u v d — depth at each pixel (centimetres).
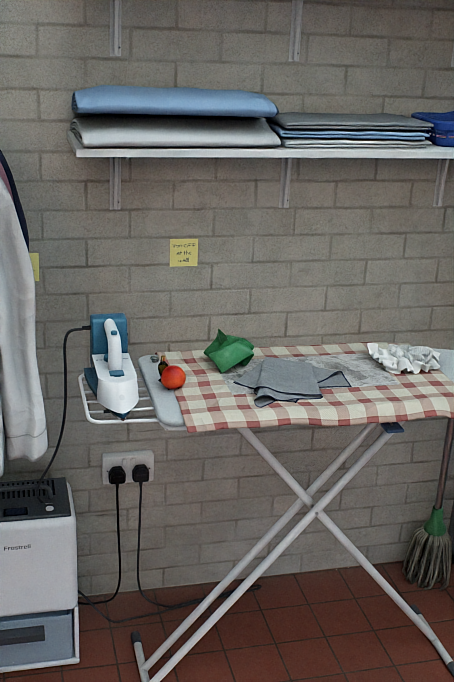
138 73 218.6
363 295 256.0
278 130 210.1
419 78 236.0
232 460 266.0
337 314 256.3
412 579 284.1
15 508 226.2
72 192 225.5
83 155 196.2
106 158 224.4
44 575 228.9
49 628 235.6
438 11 230.6
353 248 249.8
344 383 211.5
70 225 228.5
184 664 245.7
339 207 244.2
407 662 250.3
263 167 235.0
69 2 208.9
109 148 197.9
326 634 260.0
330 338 258.6
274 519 277.5
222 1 217.0
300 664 247.7
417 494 287.3
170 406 196.3
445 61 236.0
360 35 228.1
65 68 214.2
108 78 217.4
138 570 266.5
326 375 213.9
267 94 228.1
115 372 199.1
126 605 268.2
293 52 225.0
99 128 199.2
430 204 250.4
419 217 251.1
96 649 249.6
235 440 263.7
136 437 255.5
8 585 227.5
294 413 195.5
